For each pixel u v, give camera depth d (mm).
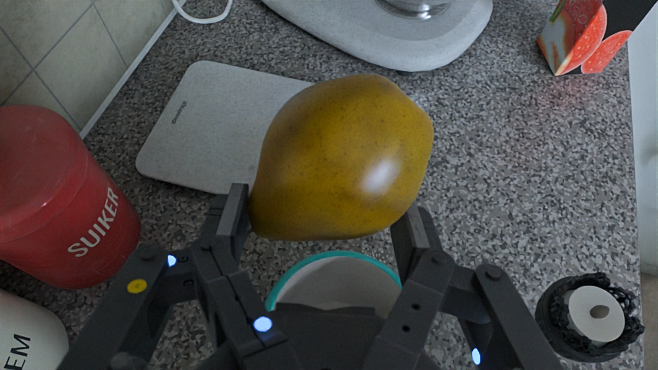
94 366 105
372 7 544
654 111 861
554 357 121
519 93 528
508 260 420
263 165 157
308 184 144
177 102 482
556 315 262
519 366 120
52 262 333
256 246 419
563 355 269
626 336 261
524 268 416
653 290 1349
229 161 445
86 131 479
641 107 863
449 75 539
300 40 562
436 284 141
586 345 251
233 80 500
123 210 383
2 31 352
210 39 558
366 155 141
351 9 541
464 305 151
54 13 396
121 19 486
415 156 150
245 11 586
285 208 156
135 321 119
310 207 149
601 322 258
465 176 466
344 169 141
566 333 255
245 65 537
